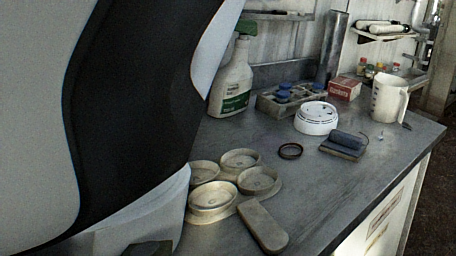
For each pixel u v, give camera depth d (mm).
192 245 431
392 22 1633
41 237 73
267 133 747
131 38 52
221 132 704
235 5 130
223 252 433
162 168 86
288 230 495
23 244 72
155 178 87
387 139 868
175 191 393
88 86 54
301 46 1115
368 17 1467
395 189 875
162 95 67
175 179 411
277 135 750
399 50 1893
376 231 828
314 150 727
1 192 59
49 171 63
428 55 1875
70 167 65
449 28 3286
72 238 314
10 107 52
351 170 688
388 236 946
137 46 54
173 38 57
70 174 66
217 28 112
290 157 672
